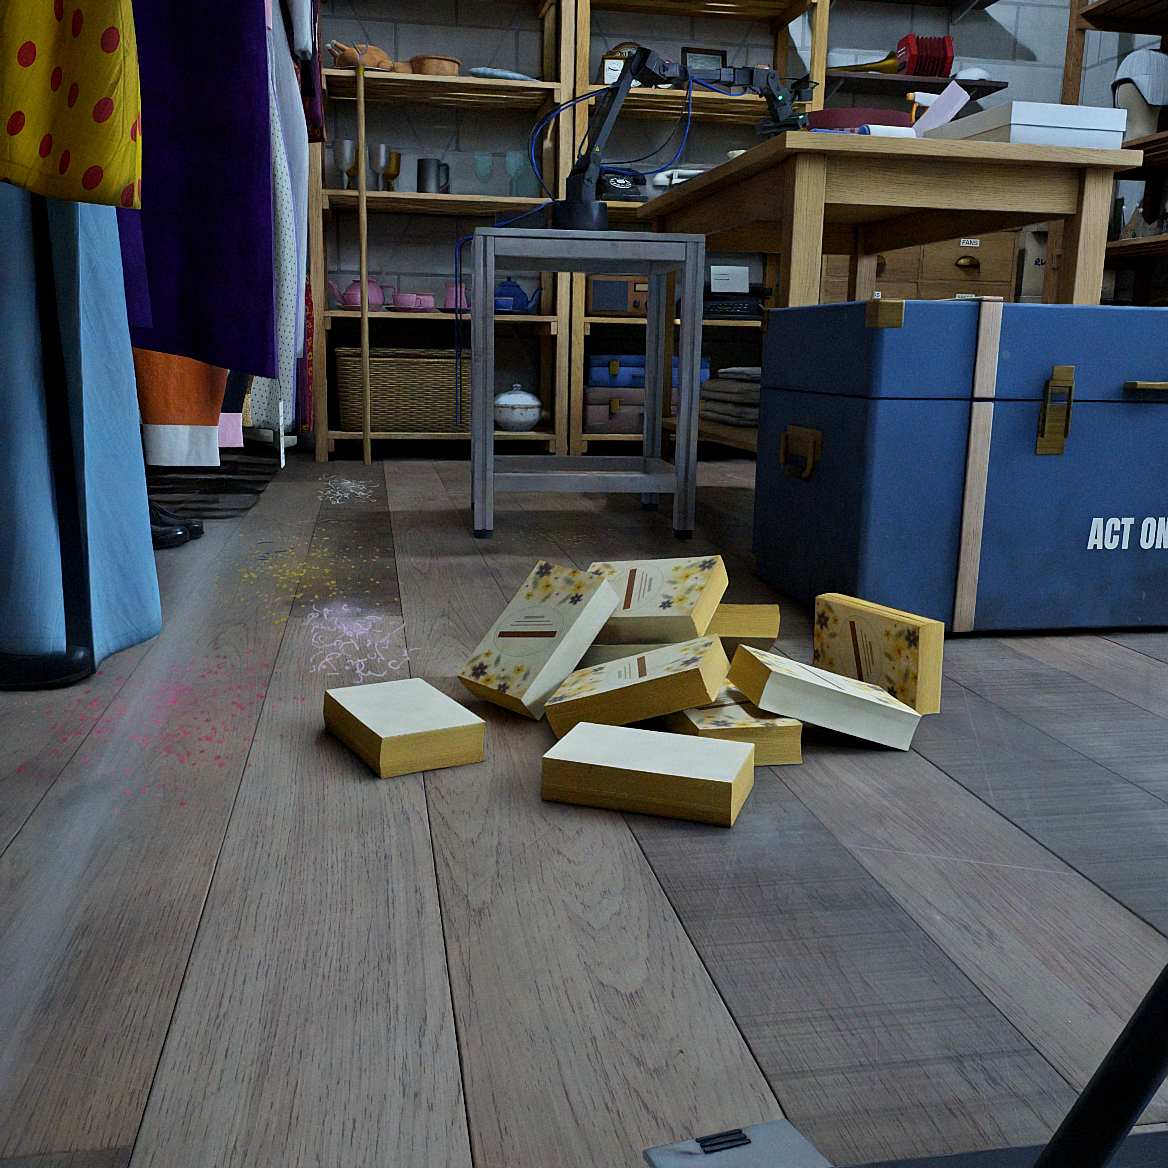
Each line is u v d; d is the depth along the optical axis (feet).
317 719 4.178
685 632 4.275
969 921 2.783
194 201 3.997
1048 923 2.780
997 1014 2.385
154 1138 1.966
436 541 8.049
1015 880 3.006
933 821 3.377
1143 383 5.319
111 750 3.824
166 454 5.633
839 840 3.232
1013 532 5.464
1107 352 5.362
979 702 4.540
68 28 2.754
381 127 14.142
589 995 2.426
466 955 2.576
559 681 4.255
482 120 14.331
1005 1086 2.150
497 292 14.221
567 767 3.423
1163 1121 2.066
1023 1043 2.286
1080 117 7.265
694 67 14.290
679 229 9.886
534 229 7.778
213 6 3.817
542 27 14.236
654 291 9.363
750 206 8.052
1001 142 7.094
